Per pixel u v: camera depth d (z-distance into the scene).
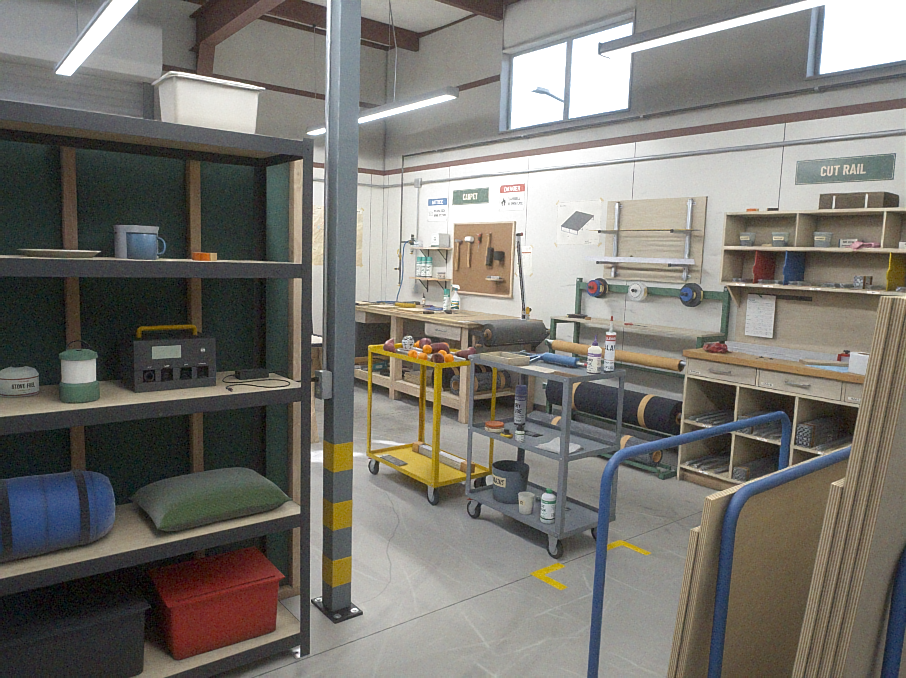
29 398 1.982
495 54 6.694
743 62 4.705
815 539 1.739
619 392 3.432
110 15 3.590
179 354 2.181
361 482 4.333
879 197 3.824
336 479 2.652
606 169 5.690
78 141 2.153
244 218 2.587
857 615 1.063
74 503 1.958
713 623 1.403
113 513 2.062
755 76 4.643
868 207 3.873
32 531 1.882
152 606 2.540
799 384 3.868
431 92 5.346
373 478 4.419
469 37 6.989
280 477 2.811
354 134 2.522
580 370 3.513
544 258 6.306
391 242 8.318
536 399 6.480
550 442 3.478
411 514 3.825
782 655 1.755
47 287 2.202
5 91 5.852
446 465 4.320
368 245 8.361
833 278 4.293
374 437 5.414
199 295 2.464
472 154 7.046
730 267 4.668
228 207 2.544
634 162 5.465
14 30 5.514
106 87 6.345
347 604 2.754
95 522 1.995
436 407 3.846
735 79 4.758
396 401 6.780
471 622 2.705
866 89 4.097
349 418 2.656
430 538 3.506
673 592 3.006
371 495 4.105
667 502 4.152
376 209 8.370
